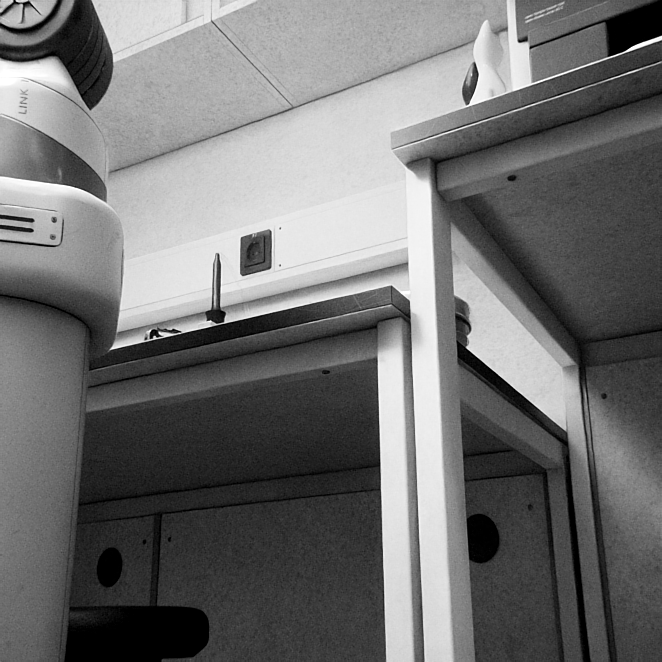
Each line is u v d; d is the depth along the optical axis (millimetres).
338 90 1960
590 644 1353
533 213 1043
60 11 846
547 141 868
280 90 1958
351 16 1735
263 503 1724
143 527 1863
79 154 824
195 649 1201
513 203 1018
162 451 1489
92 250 760
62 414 759
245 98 1985
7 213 734
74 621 1082
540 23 1050
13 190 742
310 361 949
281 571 1667
